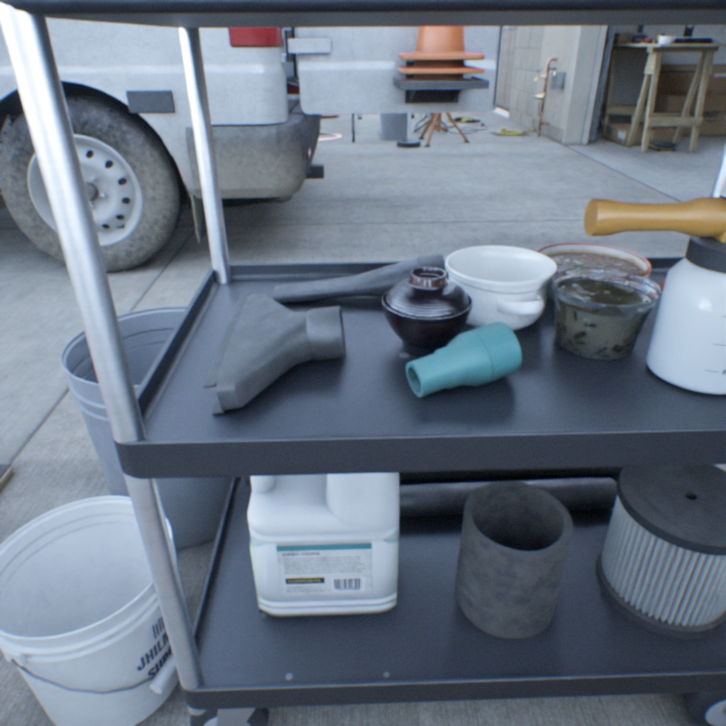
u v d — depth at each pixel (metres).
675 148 4.782
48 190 0.384
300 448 0.489
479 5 0.337
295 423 0.543
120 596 0.920
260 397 0.583
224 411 0.561
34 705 0.811
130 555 0.885
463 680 0.661
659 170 4.074
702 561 0.670
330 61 2.093
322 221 2.978
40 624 0.829
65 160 0.375
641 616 0.742
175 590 0.580
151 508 0.523
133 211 2.246
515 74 6.479
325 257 2.482
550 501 0.741
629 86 5.596
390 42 2.069
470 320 0.702
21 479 1.232
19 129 2.036
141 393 0.551
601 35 4.645
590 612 0.764
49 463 1.278
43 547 0.819
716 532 0.668
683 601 0.710
